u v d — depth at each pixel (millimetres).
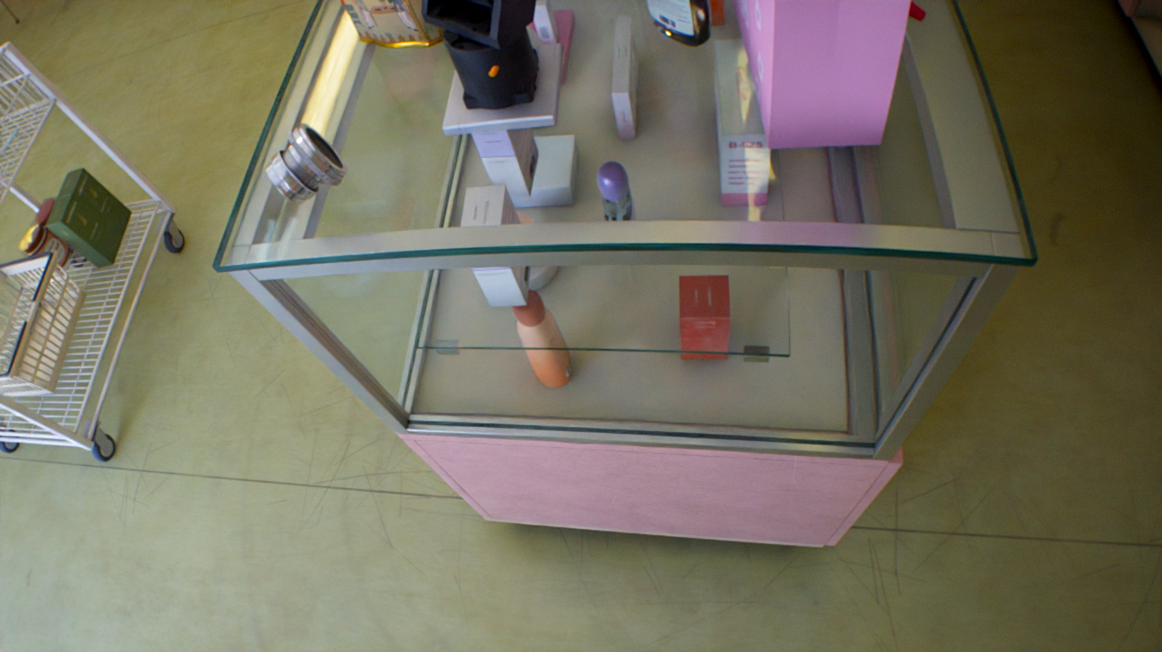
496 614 1326
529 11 433
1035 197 1202
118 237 1831
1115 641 914
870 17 317
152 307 1941
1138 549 941
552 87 497
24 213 2425
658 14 474
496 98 496
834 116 394
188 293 1906
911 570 1095
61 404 1947
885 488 1155
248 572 1537
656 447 801
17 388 1711
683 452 800
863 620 1099
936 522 1103
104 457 1760
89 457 1830
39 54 3001
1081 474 1022
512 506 1176
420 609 1379
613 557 1289
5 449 1908
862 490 805
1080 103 1217
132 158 2269
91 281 2096
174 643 1542
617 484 961
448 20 453
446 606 1364
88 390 1681
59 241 1878
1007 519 1056
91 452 1833
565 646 1264
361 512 1493
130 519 1705
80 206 1688
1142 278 1065
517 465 958
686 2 440
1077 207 1160
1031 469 1063
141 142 2287
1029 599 1000
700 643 1185
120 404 1853
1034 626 982
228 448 1670
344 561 1468
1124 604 925
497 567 1357
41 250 1819
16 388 1708
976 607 1033
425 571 1402
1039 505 1039
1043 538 1020
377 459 1523
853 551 1143
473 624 1335
